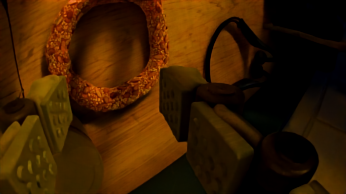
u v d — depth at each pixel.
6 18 0.100
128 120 0.207
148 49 0.194
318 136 0.249
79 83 0.147
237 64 0.296
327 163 0.202
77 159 0.136
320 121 0.277
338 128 0.243
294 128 0.287
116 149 0.209
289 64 0.422
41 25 0.123
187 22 0.212
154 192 0.236
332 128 0.252
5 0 0.083
